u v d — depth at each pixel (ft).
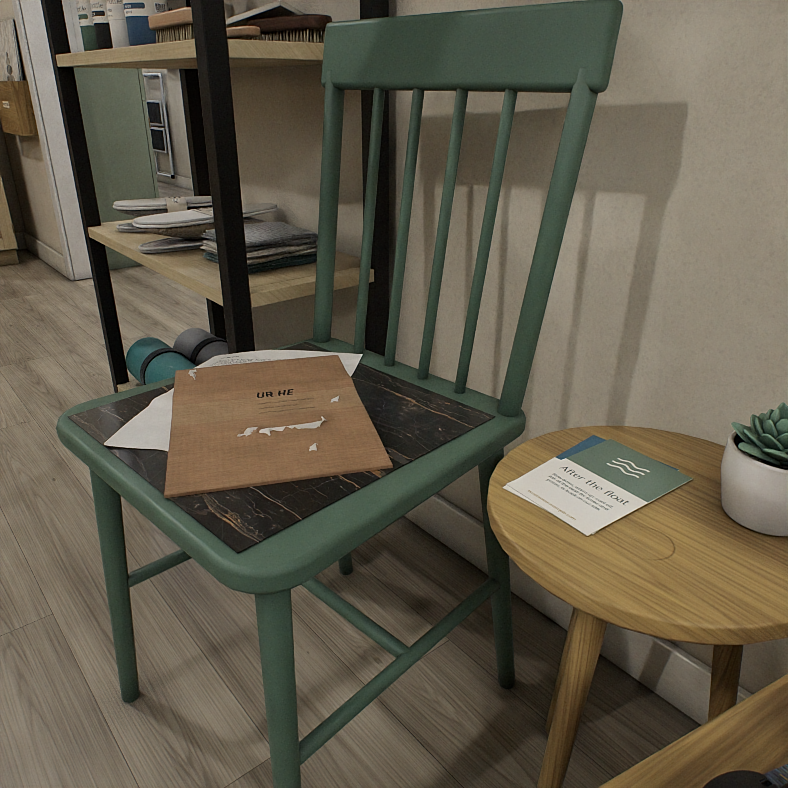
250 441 2.224
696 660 2.914
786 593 1.585
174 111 17.410
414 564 3.947
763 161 2.189
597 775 2.738
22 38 8.263
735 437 1.866
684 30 2.269
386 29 2.572
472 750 2.841
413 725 2.952
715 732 1.249
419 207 3.539
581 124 2.096
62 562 3.944
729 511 1.847
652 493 1.964
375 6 3.196
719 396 2.526
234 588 1.698
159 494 1.969
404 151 3.513
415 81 2.511
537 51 2.151
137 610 3.588
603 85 2.044
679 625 1.504
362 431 2.290
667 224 2.503
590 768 2.767
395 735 2.906
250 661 3.276
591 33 2.020
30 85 8.540
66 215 9.205
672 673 2.998
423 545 4.110
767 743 1.228
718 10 2.171
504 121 2.289
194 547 1.774
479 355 3.487
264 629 1.830
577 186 2.760
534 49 2.157
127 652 2.924
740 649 1.997
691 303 2.514
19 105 8.765
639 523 1.839
